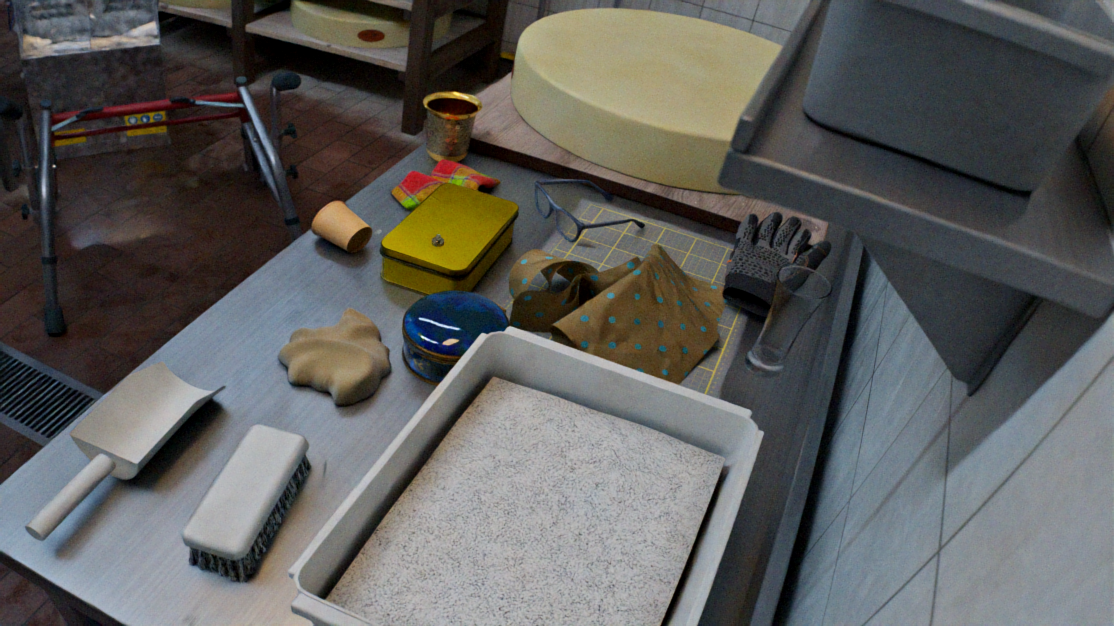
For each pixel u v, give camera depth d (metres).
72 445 0.798
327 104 3.220
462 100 1.335
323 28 2.971
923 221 0.371
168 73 3.265
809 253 1.185
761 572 0.769
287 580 0.728
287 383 0.922
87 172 2.612
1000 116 0.381
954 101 0.386
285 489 0.781
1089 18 0.425
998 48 0.359
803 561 0.803
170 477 0.792
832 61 0.399
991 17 0.338
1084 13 0.438
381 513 0.745
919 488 0.550
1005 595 0.347
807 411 0.960
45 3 2.462
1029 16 0.341
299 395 0.911
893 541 0.552
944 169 0.413
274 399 0.900
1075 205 0.412
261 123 2.203
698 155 1.304
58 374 1.911
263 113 3.092
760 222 1.283
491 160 1.386
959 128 0.394
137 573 0.701
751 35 1.721
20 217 2.367
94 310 2.109
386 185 1.277
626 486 0.795
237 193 2.642
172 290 2.225
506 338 0.878
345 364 0.921
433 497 0.748
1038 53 0.342
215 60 3.417
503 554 0.706
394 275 1.078
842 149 0.409
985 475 0.441
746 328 1.134
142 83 2.611
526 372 0.895
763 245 1.246
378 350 0.962
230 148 2.856
